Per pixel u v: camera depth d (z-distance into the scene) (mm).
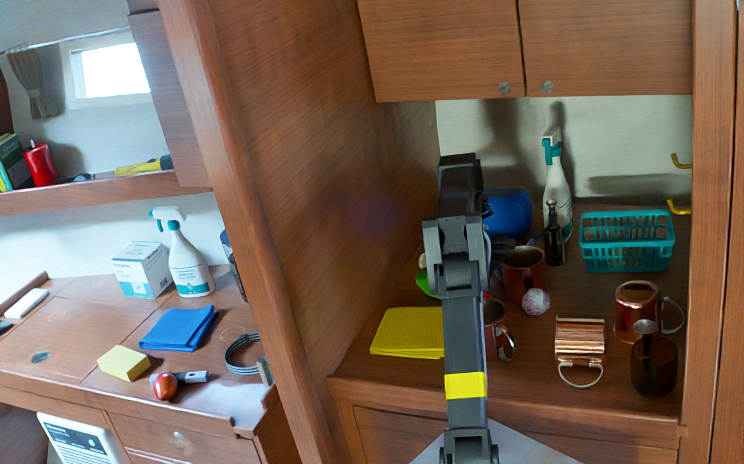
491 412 1218
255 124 1113
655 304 1250
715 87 832
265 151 1141
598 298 1435
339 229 1382
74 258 2192
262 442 1485
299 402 1260
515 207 1635
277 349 1209
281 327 1183
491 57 1354
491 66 1363
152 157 2019
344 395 1339
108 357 1713
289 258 1219
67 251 2189
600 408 1135
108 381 1678
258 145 1123
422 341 1397
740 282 942
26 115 2061
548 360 1297
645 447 1151
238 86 1067
